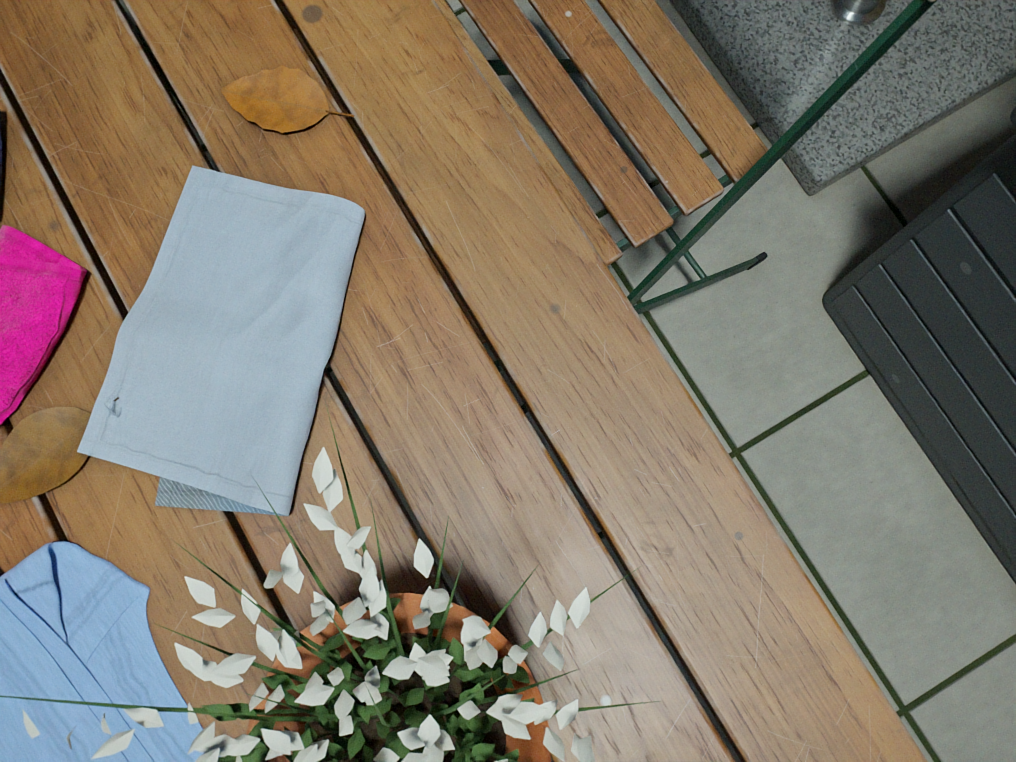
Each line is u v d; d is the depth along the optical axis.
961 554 1.152
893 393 1.165
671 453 0.454
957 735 1.108
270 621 0.441
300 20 0.506
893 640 1.132
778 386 1.199
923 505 1.165
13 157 0.492
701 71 0.791
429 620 0.283
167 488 0.453
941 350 1.002
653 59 0.794
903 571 1.149
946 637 1.132
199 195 0.483
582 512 0.449
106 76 0.501
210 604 0.255
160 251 0.478
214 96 0.498
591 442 0.456
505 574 0.443
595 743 0.427
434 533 0.448
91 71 0.502
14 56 0.505
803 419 1.190
